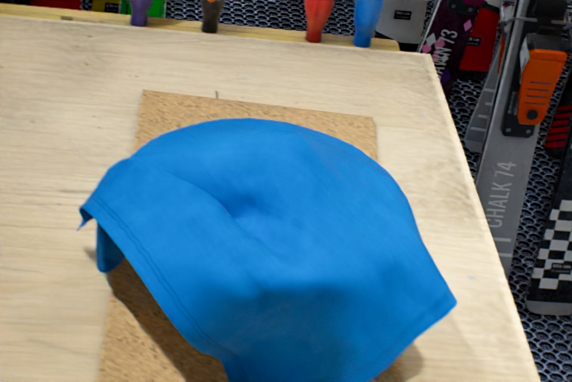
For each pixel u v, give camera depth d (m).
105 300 1.107
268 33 1.544
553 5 2.340
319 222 1.028
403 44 3.444
